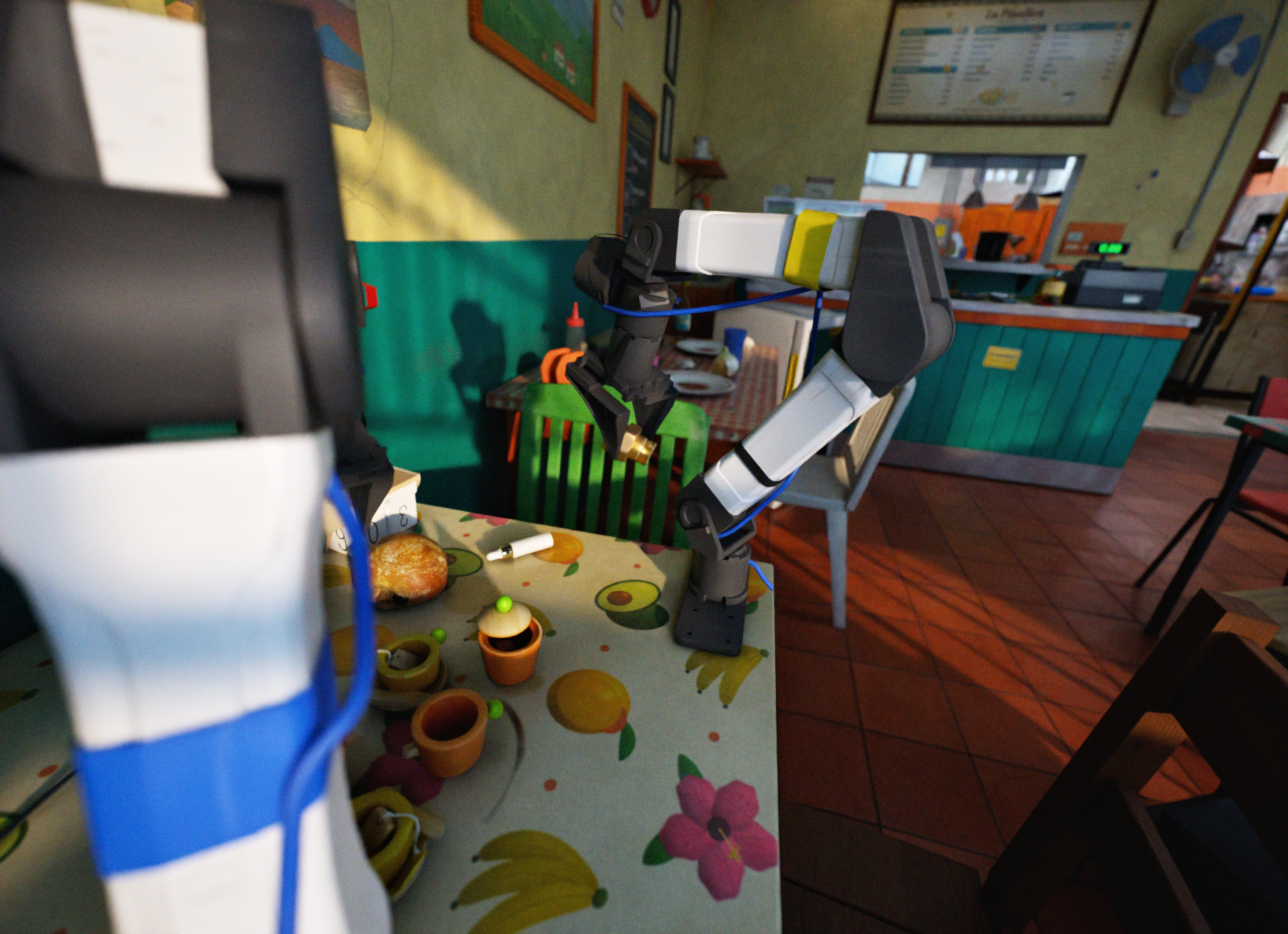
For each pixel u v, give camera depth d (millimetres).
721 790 419
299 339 144
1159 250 3622
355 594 179
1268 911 842
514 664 482
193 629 136
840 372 451
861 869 656
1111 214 3606
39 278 116
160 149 169
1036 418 2810
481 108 1162
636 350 609
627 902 346
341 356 142
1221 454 3611
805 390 484
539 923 333
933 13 3440
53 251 118
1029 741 1390
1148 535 2483
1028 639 1756
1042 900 594
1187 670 466
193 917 143
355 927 175
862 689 1510
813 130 3796
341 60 795
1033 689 1556
